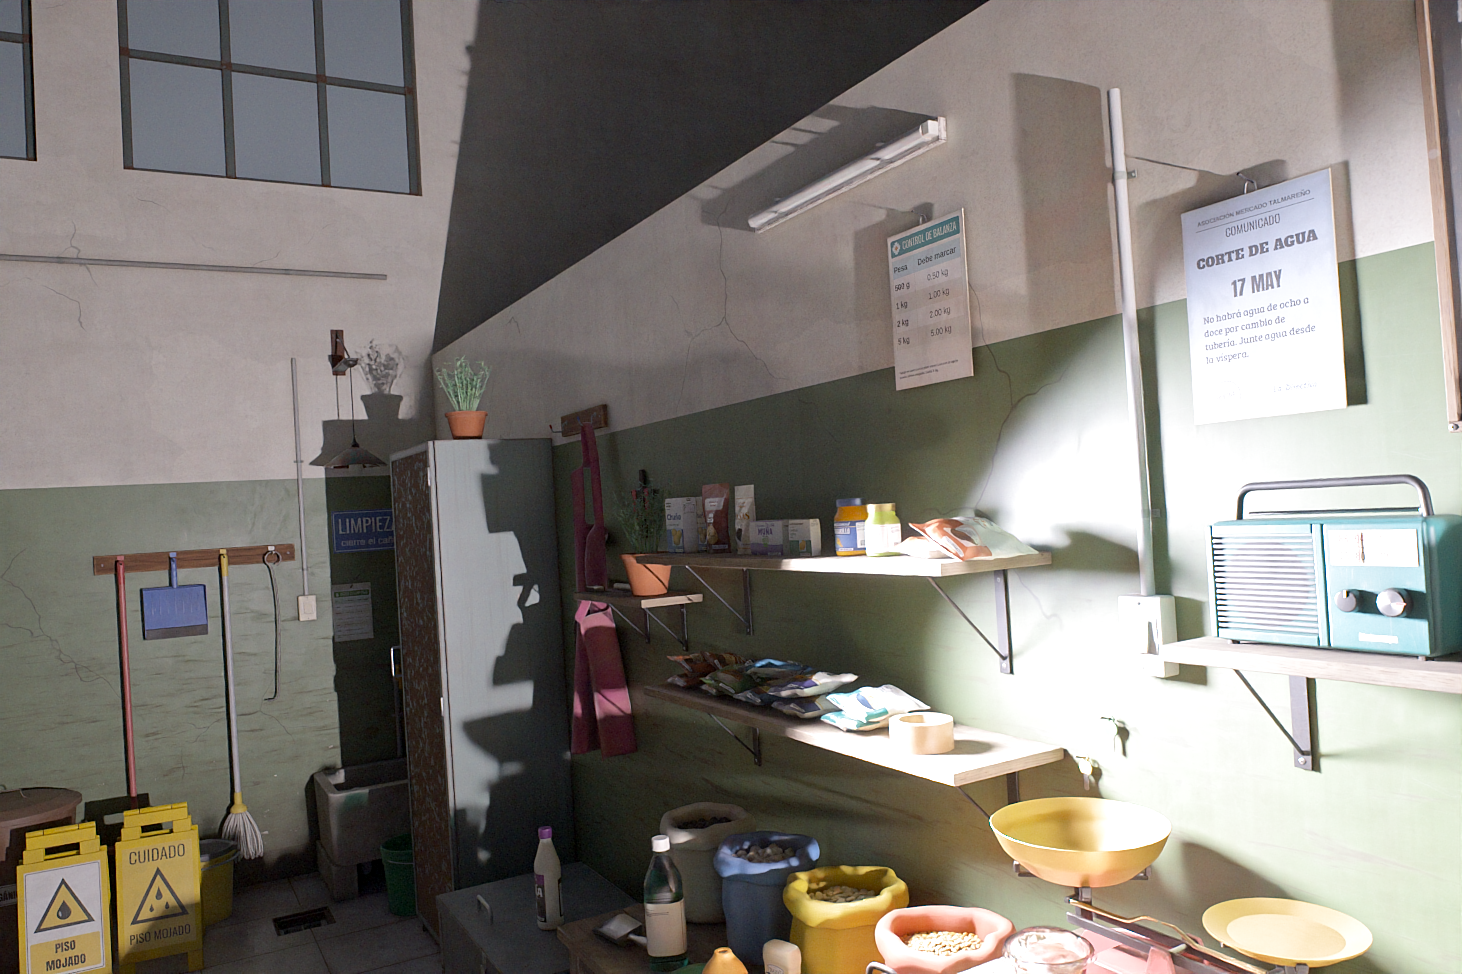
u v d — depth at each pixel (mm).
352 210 4915
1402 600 1045
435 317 5092
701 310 2665
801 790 2358
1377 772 1242
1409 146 1179
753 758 2539
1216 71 1385
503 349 4086
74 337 4321
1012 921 1792
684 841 2313
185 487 4508
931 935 1782
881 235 2019
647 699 3060
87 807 4269
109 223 4403
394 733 4906
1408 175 1181
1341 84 1242
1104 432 1576
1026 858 1379
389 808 4403
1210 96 1394
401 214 5030
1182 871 1488
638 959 2163
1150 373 1500
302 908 4253
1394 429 1209
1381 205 1209
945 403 1883
